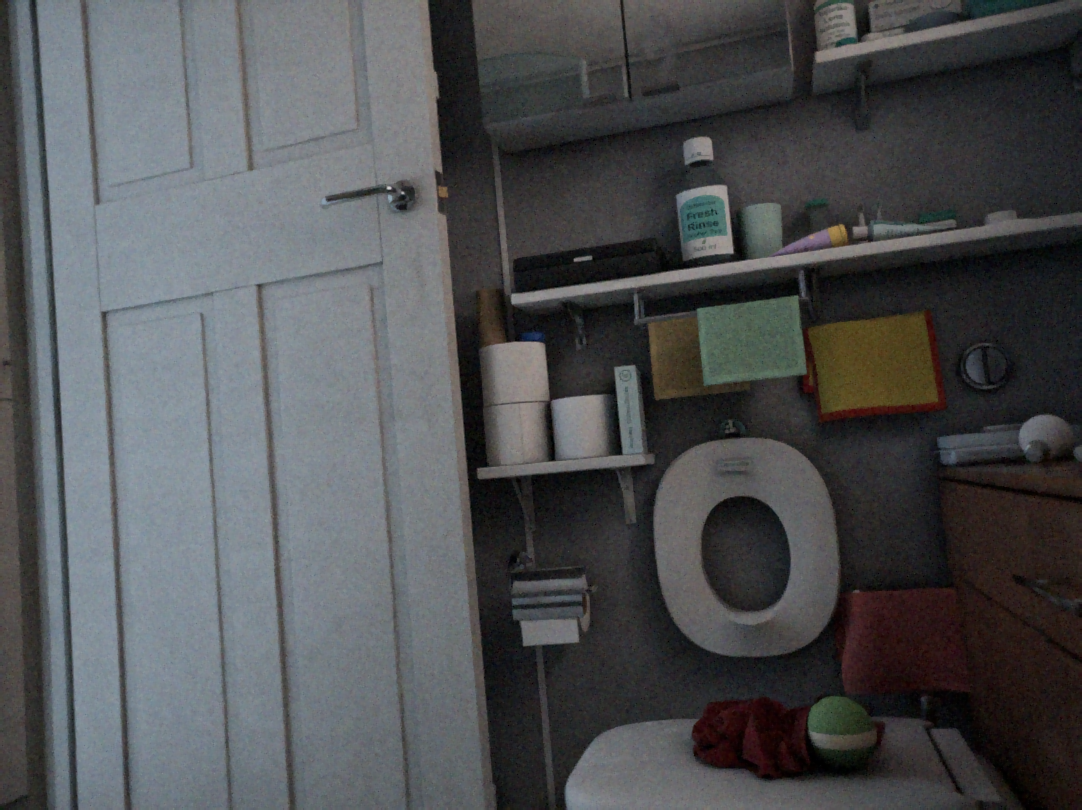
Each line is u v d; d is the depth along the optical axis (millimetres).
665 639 1487
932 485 1396
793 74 1479
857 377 1387
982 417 1383
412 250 1479
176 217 1644
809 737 1061
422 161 1480
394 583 1476
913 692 1357
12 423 2802
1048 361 1364
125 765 1639
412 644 1452
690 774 1091
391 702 1464
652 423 1510
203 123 1631
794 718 1163
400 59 1500
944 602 1352
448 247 1494
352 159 1525
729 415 1478
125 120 1696
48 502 1746
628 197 1539
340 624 1502
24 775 2711
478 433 1587
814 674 1426
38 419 1775
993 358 1370
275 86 1587
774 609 1403
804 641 1391
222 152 1615
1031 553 894
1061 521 785
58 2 1755
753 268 1352
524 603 1431
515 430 1451
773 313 1359
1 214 2849
